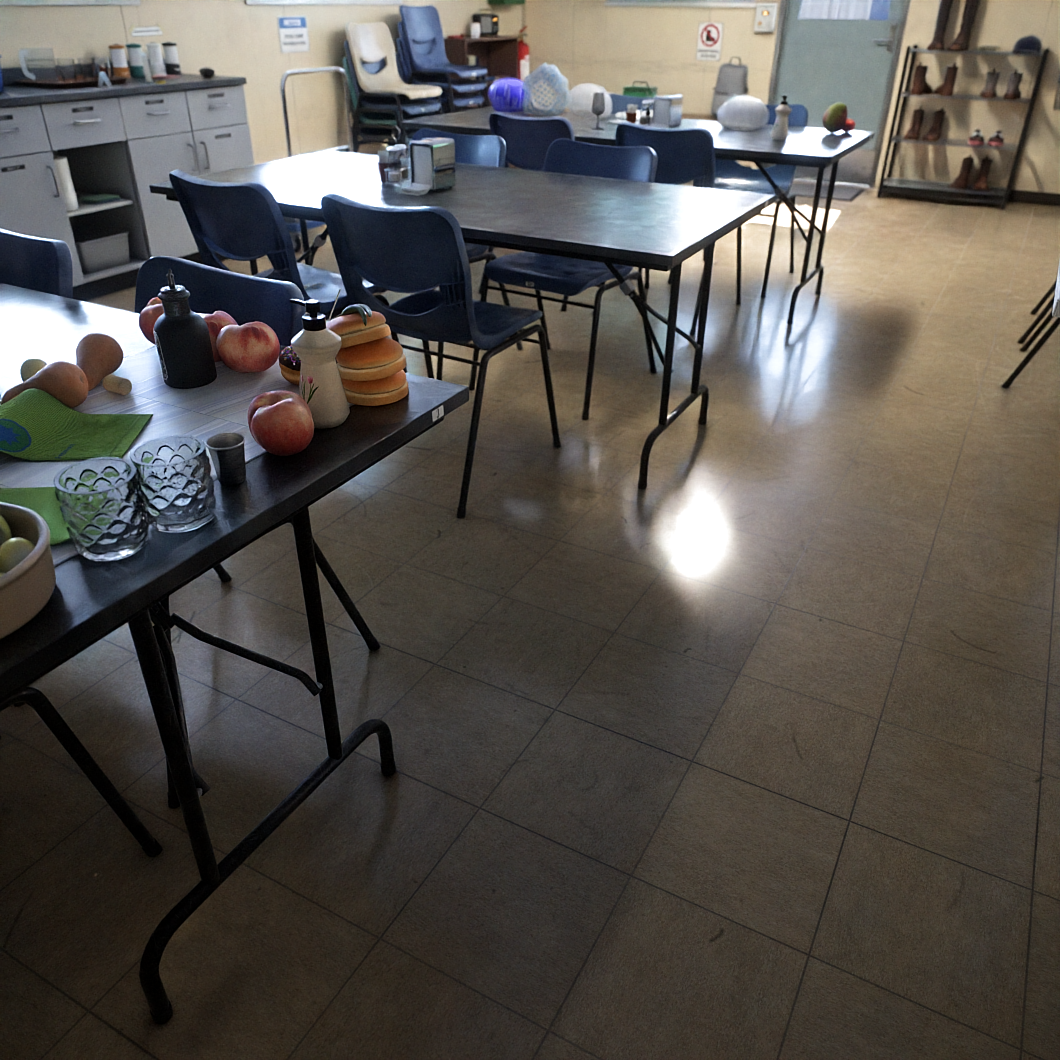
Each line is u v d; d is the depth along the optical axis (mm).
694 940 1391
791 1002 1306
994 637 2062
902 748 1753
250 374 1429
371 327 1295
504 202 2656
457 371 3495
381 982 1327
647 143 3692
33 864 1501
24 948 1369
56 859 1510
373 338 1290
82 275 4121
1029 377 3496
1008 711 1847
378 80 6007
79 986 1317
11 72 4094
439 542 2399
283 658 1974
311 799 1629
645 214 2526
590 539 2420
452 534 2436
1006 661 1987
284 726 1791
